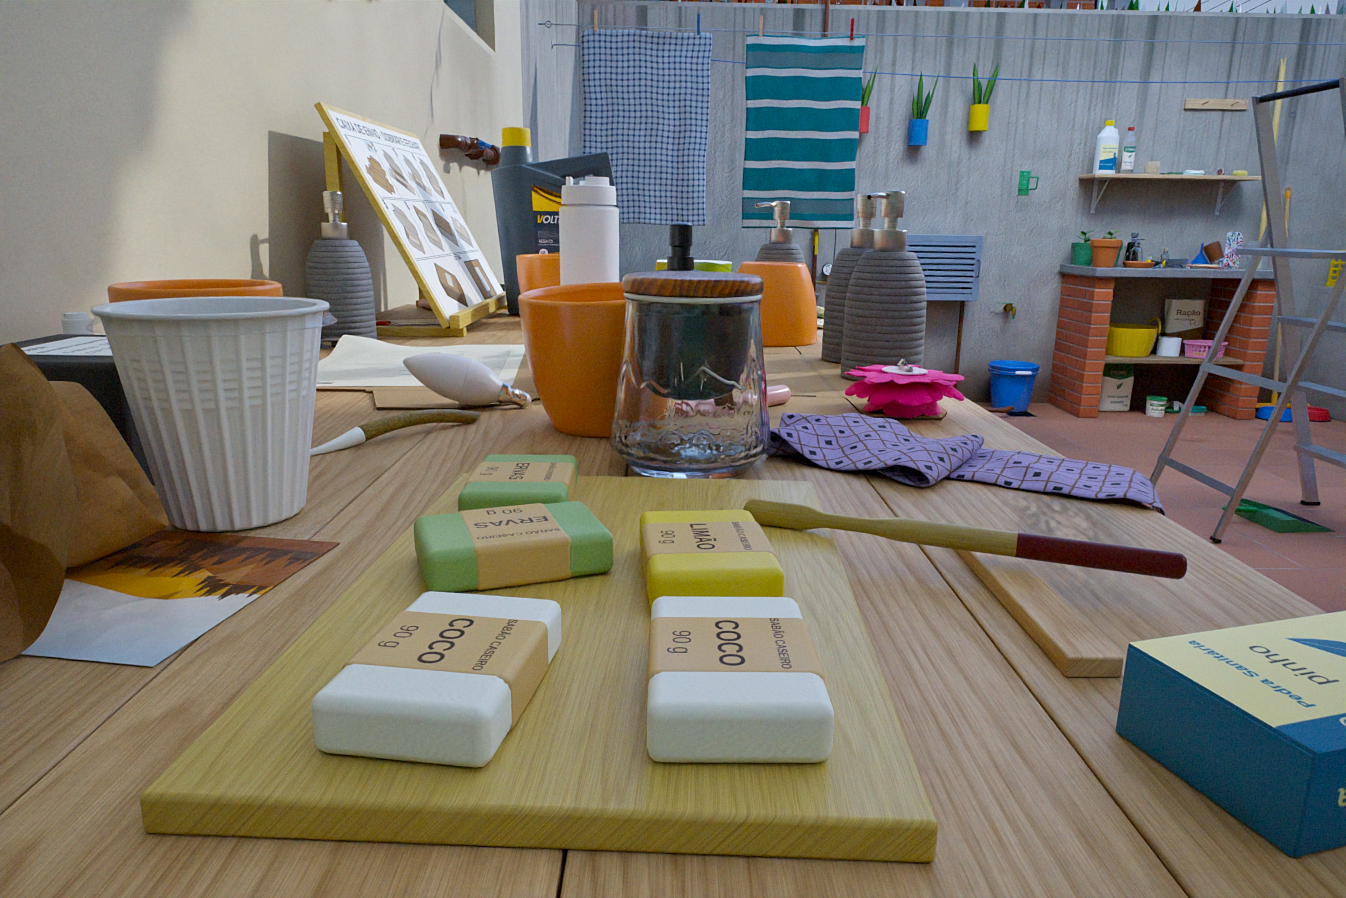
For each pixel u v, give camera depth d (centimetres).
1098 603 37.8
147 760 26.0
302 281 119.6
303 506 48.1
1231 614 36.9
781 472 56.9
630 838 22.3
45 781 25.0
